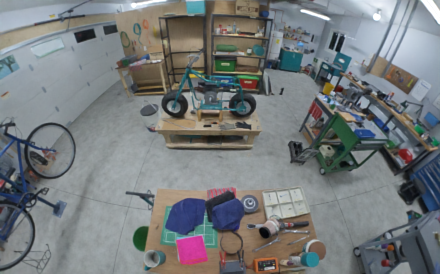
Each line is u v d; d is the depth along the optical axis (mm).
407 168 1511
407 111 1635
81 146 1910
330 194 1525
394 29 1505
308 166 1860
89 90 2844
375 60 886
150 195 918
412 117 1568
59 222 983
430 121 1130
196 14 2001
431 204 871
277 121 2592
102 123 2385
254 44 2831
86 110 2753
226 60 2733
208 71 3333
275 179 1713
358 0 1418
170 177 1677
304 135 2336
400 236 514
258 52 2614
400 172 1533
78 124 2348
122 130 2254
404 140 1729
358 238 1057
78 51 2192
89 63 2654
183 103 1631
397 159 1658
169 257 515
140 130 2270
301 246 556
